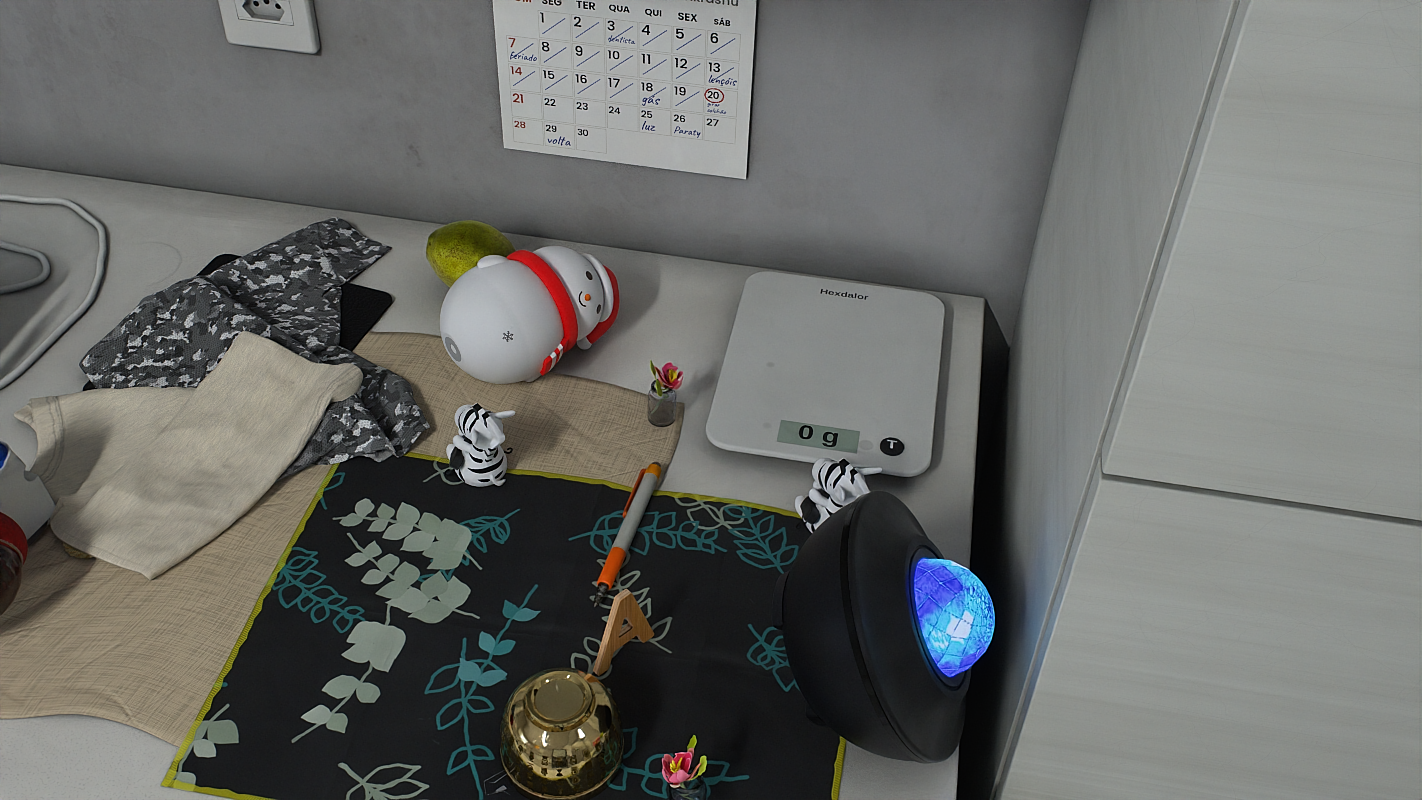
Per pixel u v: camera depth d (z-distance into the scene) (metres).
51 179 1.295
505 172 1.218
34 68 1.235
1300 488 0.676
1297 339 0.620
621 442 1.060
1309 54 0.533
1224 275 0.605
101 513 0.973
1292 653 0.753
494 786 0.831
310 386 1.062
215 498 0.985
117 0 1.173
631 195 1.209
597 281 1.095
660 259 1.234
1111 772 0.851
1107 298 0.743
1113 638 0.771
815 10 1.065
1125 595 0.747
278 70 1.190
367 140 1.222
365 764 0.844
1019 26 1.044
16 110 1.270
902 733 0.782
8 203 1.264
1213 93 0.565
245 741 0.853
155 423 1.045
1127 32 0.812
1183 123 0.607
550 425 1.071
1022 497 0.988
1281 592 0.725
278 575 0.952
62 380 1.091
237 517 0.981
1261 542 0.704
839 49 1.083
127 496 0.984
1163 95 0.665
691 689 0.893
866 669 0.771
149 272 1.196
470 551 0.973
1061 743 0.841
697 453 1.055
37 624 0.915
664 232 1.229
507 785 0.835
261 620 0.923
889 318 1.154
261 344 1.069
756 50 1.097
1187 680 0.783
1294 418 0.649
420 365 1.118
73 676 0.885
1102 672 0.792
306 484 1.017
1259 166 0.568
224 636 0.913
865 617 0.777
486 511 1.002
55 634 0.910
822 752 0.862
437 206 1.256
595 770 0.817
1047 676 0.803
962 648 0.807
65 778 0.832
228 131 1.243
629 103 1.143
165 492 0.995
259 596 0.936
